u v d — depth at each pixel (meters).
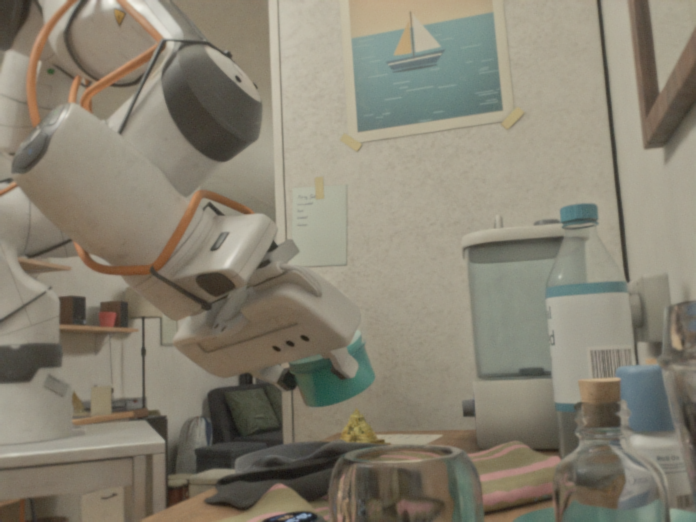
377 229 1.177
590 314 0.653
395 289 1.157
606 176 1.091
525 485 0.498
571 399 0.654
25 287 0.963
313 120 1.231
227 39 3.024
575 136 1.110
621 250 1.138
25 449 0.852
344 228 1.191
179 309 0.530
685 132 0.667
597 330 0.649
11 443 0.914
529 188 1.119
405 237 1.163
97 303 4.396
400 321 1.148
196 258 0.513
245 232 0.509
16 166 0.482
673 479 0.427
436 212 1.154
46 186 0.473
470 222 1.137
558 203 1.105
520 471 0.512
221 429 5.525
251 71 3.369
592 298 0.654
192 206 0.516
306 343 0.551
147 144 0.547
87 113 0.496
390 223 1.172
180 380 5.369
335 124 1.219
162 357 5.130
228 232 0.519
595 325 0.650
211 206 0.554
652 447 0.432
